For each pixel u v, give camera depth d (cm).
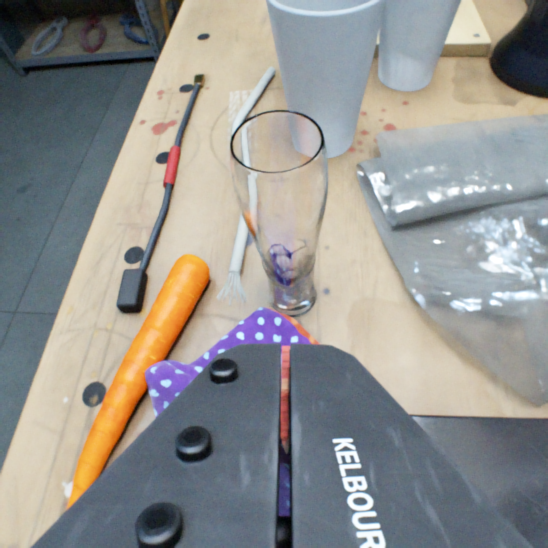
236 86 46.1
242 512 5.4
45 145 186.3
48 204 164.7
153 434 6.8
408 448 6.5
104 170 172.6
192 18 56.4
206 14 56.7
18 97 211.8
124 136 183.9
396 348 27.9
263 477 5.9
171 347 29.4
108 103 199.7
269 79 45.4
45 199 166.5
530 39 39.0
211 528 5.1
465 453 22.3
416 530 5.1
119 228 36.0
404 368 27.1
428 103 41.7
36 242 154.0
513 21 49.4
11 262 149.8
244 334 27.9
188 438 6.3
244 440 6.7
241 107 43.9
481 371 26.5
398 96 42.7
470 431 22.9
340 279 31.3
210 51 50.9
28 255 150.9
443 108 41.1
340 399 7.7
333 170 37.5
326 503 5.5
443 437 22.9
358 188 36.1
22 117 201.0
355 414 7.3
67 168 175.8
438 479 5.9
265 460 6.2
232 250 33.6
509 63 41.3
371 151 38.5
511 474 21.5
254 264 32.7
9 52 210.6
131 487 5.8
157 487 5.8
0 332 133.7
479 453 22.3
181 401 7.7
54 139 188.1
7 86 219.3
